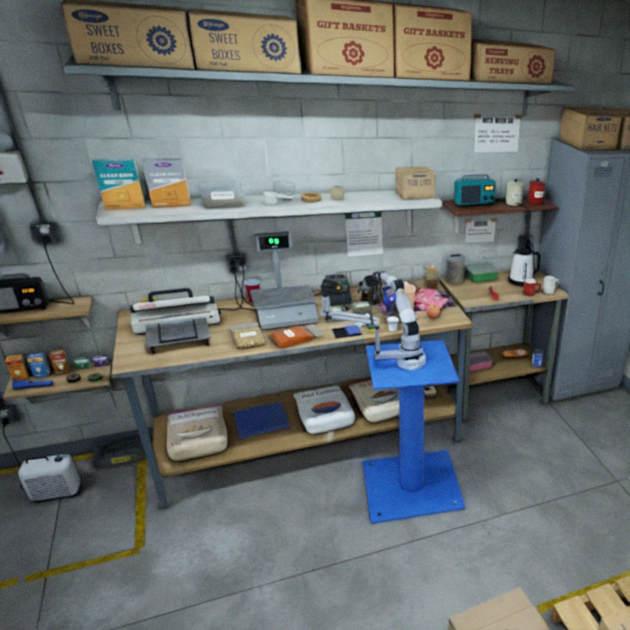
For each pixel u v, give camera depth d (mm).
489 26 3481
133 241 3218
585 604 3006
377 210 3452
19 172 2798
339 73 2954
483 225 4098
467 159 3819
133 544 3133
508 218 4160
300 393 3889
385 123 3491
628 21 3840
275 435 3628
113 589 2903
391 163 3620
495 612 2690
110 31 2513
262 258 3560
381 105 3433
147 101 2947
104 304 3307
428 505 3547
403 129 3553
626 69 4000
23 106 2754
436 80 3157
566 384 4567
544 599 3088
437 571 3171
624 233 4096
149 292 3378
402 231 3864
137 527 3227
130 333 3161
